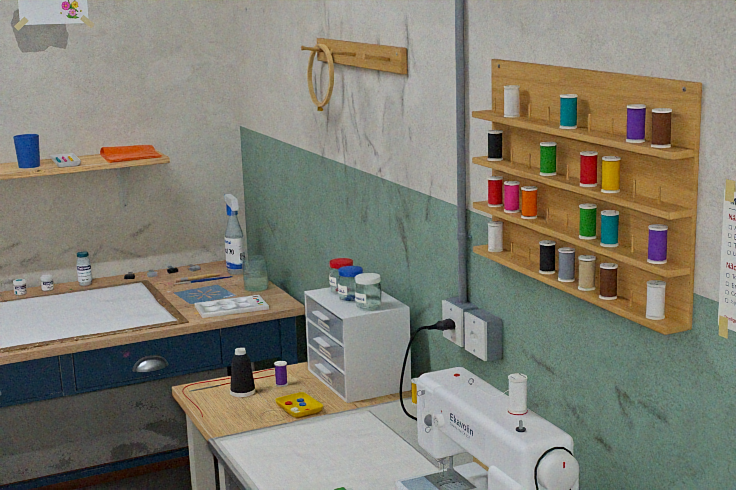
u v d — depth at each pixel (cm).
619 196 177.6
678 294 172.7
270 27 333.4
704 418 172.3
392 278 274.7
